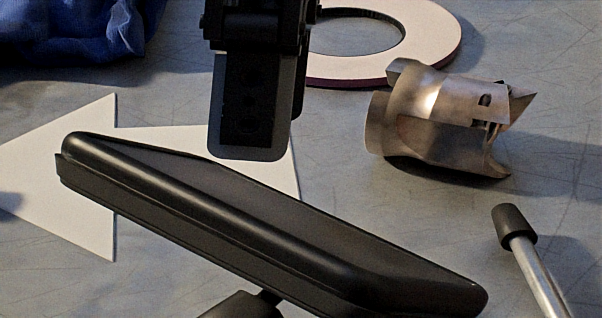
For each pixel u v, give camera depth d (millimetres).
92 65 711
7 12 688
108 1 729
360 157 643
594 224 601
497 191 621
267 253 434
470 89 608
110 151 470
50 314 548
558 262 578
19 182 621
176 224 455
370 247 476
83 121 664
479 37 739
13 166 632
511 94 636
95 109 673
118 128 659
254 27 411
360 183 625
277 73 431
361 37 738
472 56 722
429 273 468
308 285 428
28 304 553
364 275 419
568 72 709
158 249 583
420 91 613
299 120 669
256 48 424
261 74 434
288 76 438
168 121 667
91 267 573
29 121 666
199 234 450
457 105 605
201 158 535
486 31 745
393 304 422
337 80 690
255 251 437
